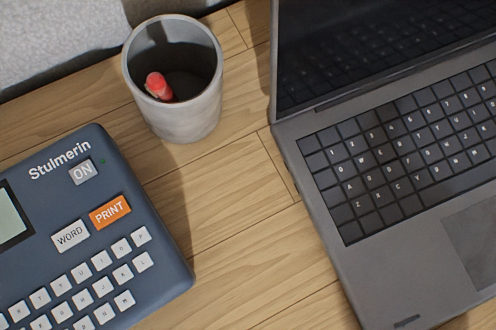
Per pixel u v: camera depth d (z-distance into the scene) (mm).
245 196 382
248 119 397
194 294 362
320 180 374
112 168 323
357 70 359
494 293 365
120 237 313
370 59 353
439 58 399
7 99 404
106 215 314
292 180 388
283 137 381
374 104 393
